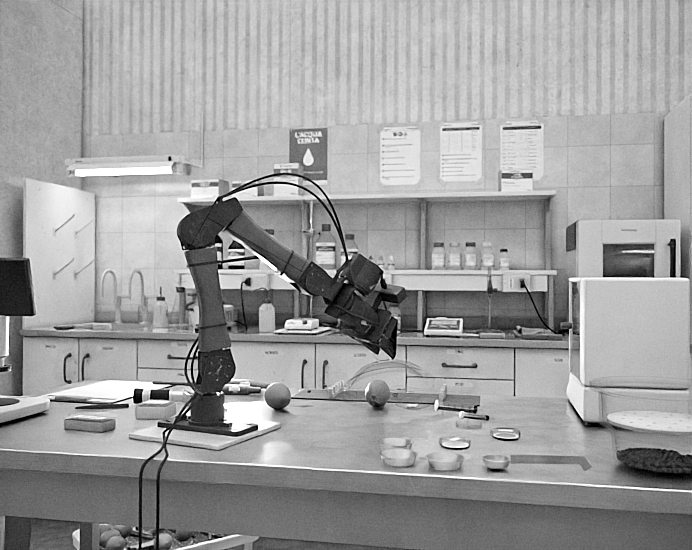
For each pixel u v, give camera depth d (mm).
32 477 1204
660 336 1333
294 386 2988
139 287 3786
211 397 1271
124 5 3824
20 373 3353
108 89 3840
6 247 3252
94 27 3853
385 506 1080
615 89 3306
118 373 3155
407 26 3503
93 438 1252
